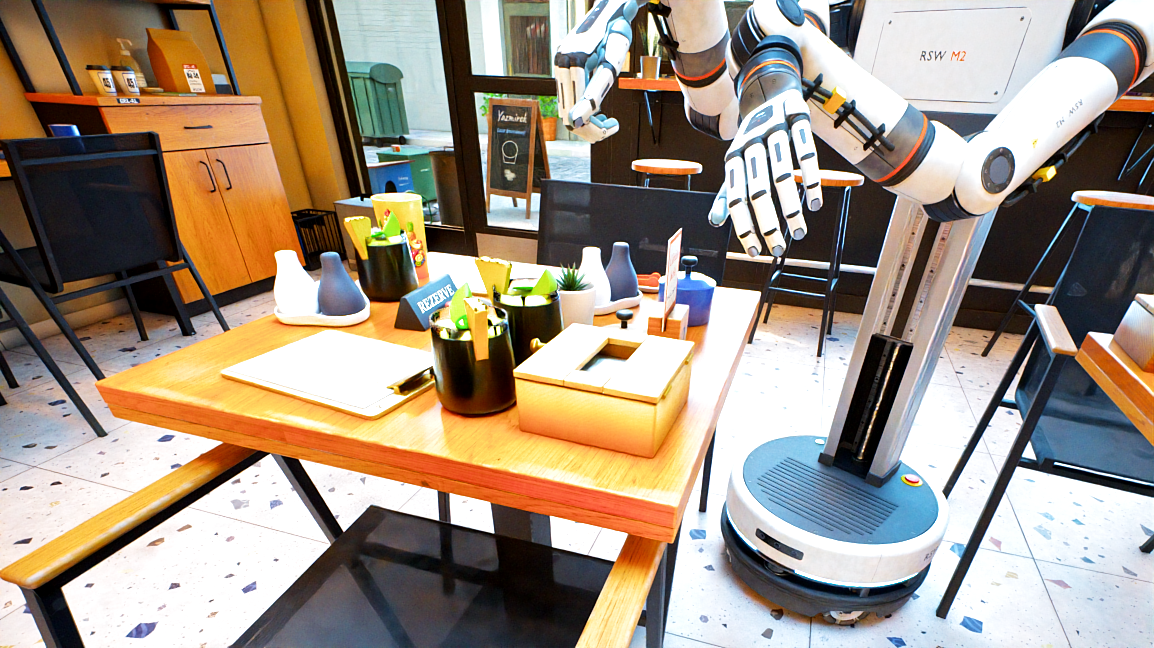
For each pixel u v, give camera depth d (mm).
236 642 724
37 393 2160
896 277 1173
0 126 2315
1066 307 1392
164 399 609
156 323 2786
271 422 578
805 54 568
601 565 837
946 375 2609
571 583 811
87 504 1630
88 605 1327
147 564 1443
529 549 860
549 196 1355
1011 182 666
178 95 2567
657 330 698
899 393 1252
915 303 1168
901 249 1139
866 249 3105
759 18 544
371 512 918
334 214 3685
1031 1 730
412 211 928
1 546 1477
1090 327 1388
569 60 556
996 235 2896
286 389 620
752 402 2313
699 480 1840
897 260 1150
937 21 799
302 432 573
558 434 562
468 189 3560
